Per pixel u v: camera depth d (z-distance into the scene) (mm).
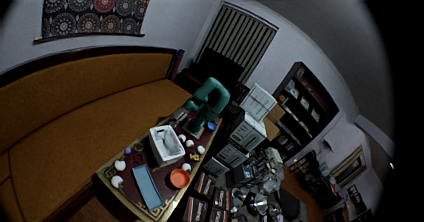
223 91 685
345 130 1010
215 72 2025
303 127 1613
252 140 922
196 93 744
